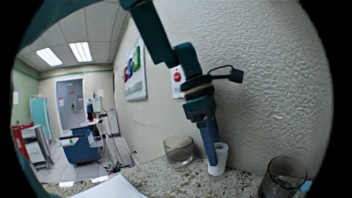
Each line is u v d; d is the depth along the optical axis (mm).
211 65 208
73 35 882
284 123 84
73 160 826
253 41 113
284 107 85
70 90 2745
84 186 100
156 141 512
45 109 1066
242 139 162
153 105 478
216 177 156
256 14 80
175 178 178
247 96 150
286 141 76
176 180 171
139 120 713
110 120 2515
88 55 1885
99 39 1457
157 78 417
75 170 782
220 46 177
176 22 271
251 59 129
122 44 1212
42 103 951
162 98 402
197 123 152
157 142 503
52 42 577
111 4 708
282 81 84
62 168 641
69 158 778
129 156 1580
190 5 203
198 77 144
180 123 328
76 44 1188
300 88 51
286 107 82
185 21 239
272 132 106
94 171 952
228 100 187
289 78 70
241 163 158
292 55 52
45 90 1191
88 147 1076
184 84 158
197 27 212
